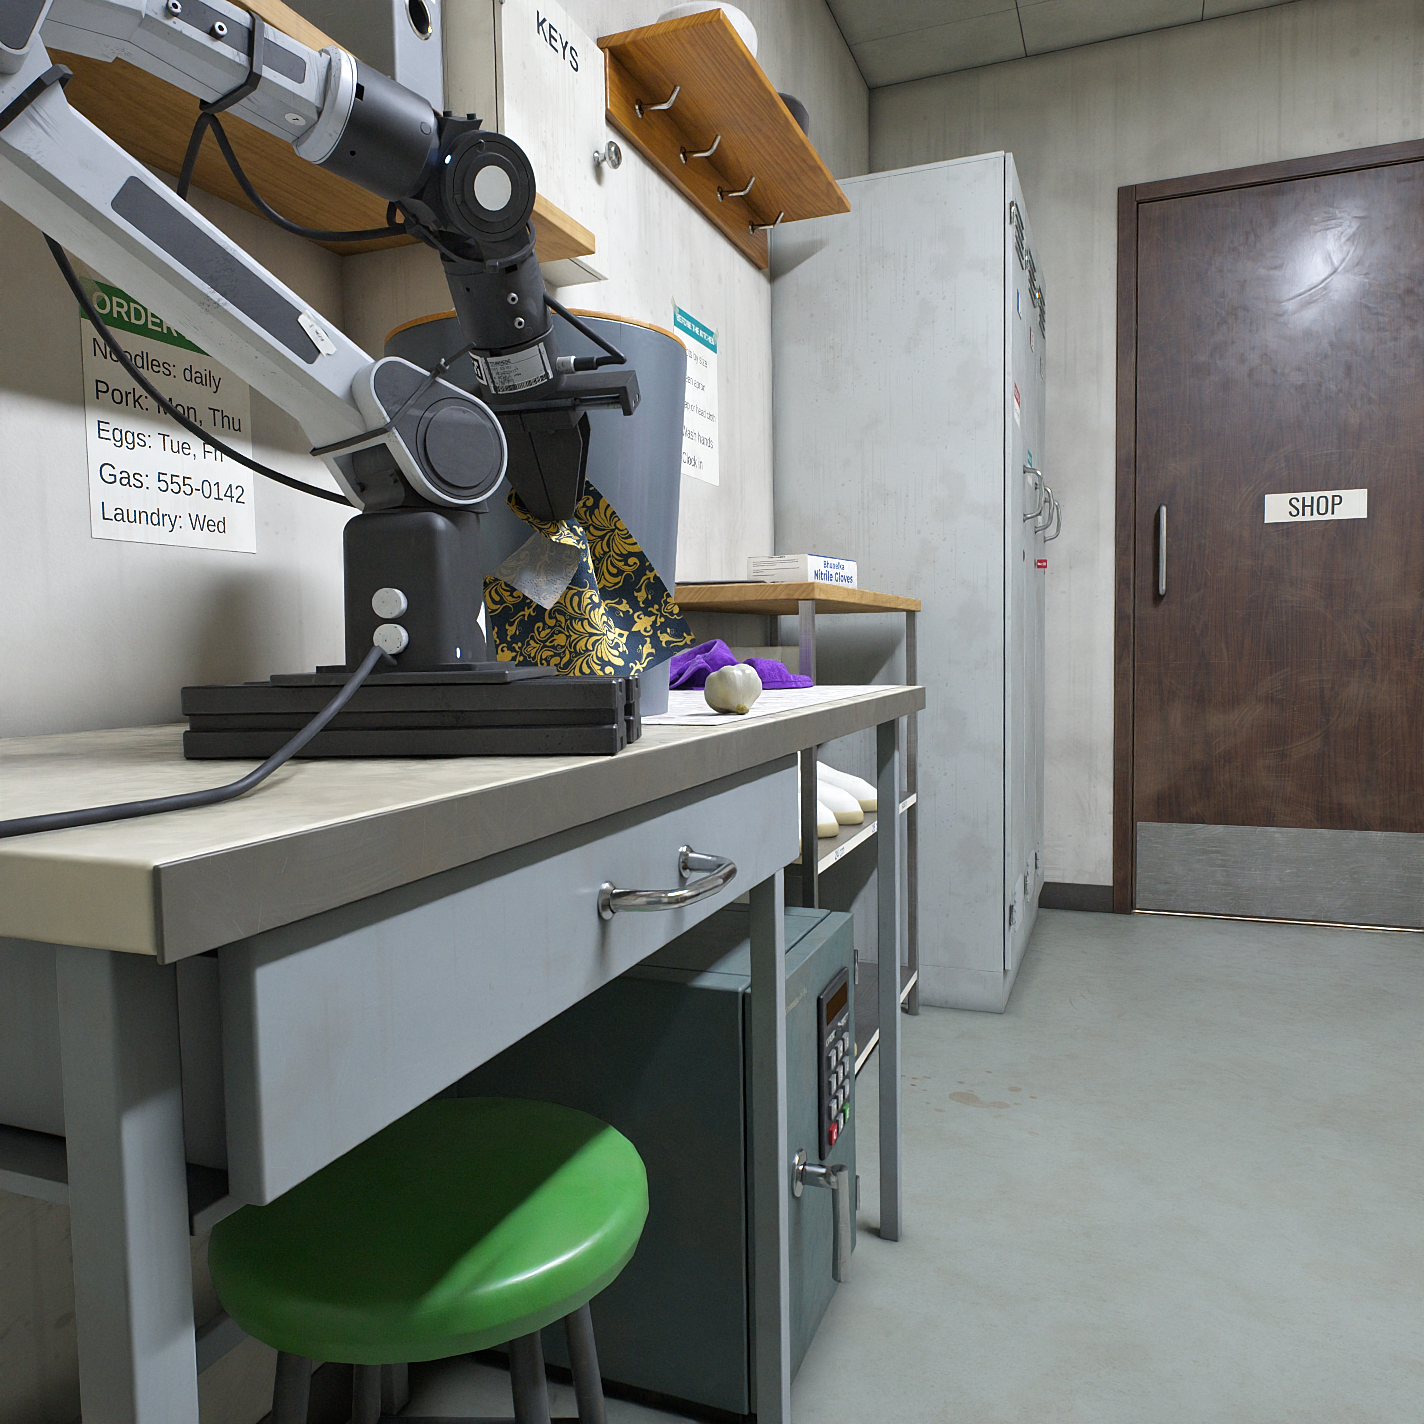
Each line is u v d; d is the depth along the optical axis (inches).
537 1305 25.73
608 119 65.23
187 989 14.91
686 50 64.30
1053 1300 51.73
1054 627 124.61
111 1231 13.28
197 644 37.16
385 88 22.87
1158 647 120.72
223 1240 27.44
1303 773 116.30
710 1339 43.51
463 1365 47.77
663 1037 43.38
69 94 30.68
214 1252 27.28
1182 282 117.44
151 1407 13.57
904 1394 45.45
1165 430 119.01
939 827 92.36
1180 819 121.06
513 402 27.70
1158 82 117.01
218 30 20.61
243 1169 14.11
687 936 49.78
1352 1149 66.35
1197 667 119.41
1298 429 114.34
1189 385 117.85
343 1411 44.19
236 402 38.64
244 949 13.86
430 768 21.06
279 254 40.57
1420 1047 82.47
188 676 36.82
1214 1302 51.36
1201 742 119.76
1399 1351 47.63
